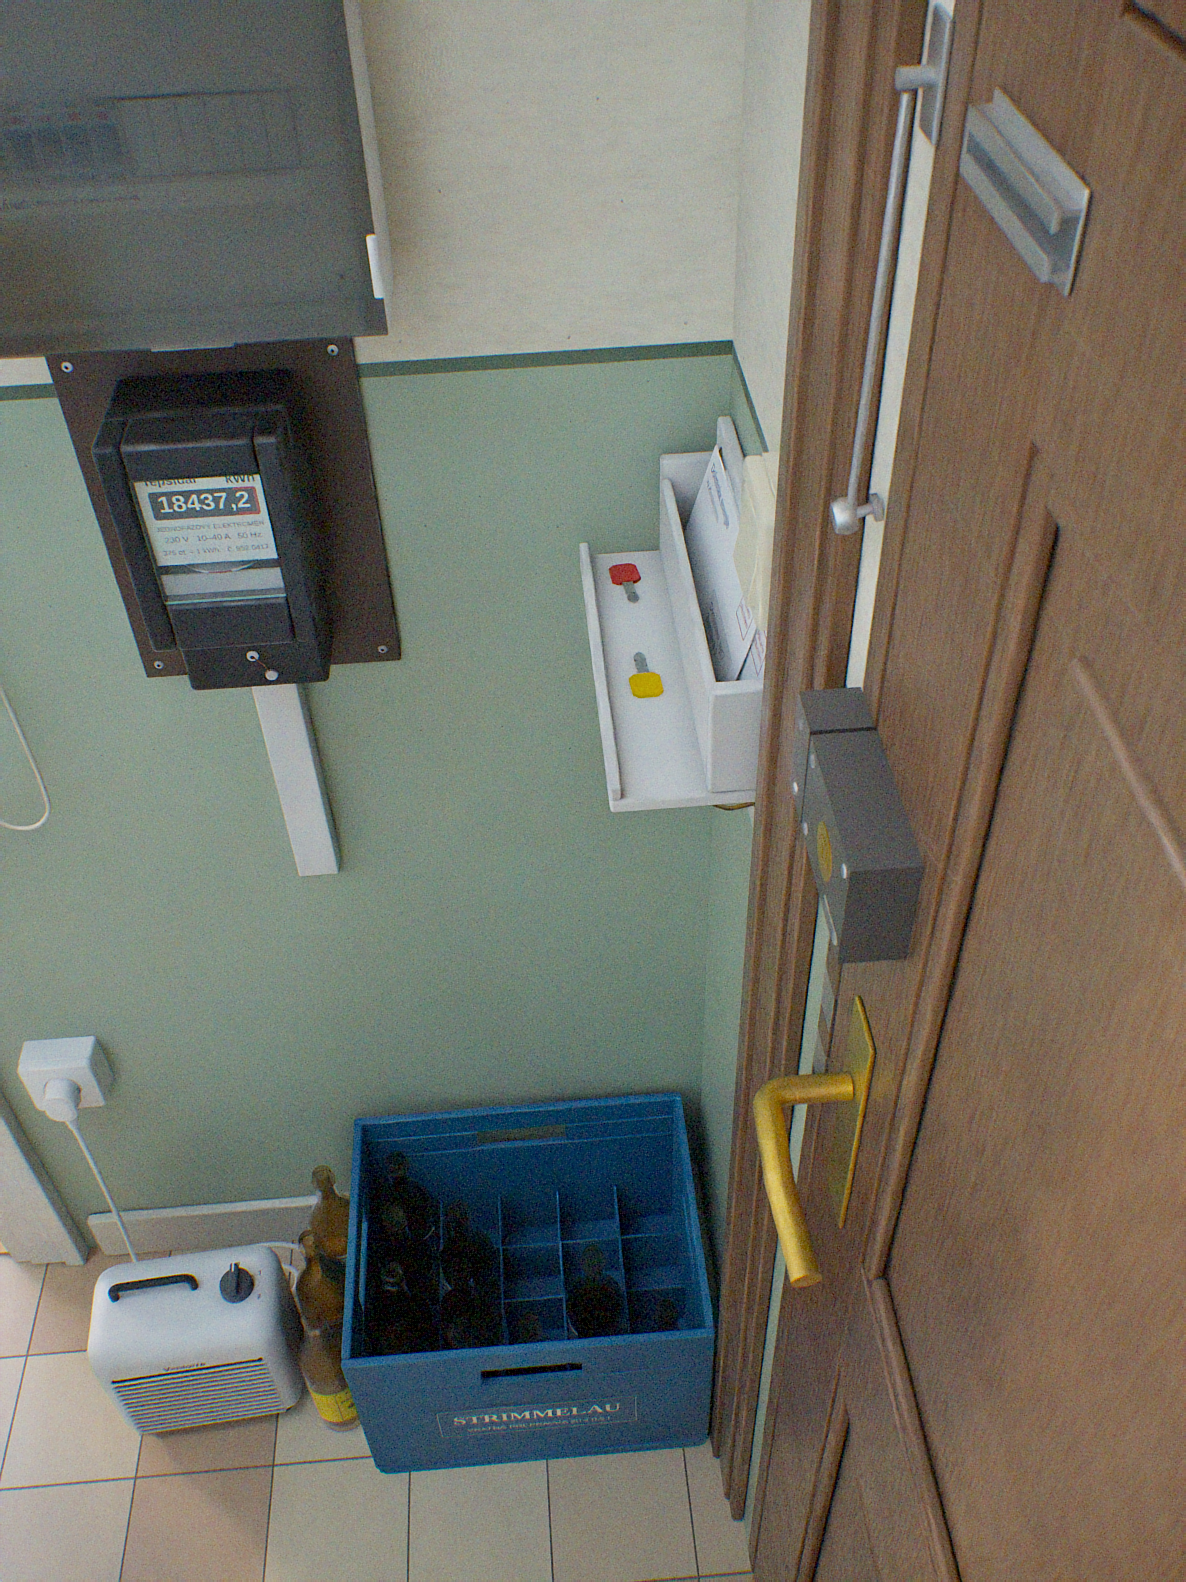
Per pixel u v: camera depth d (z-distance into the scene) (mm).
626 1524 1627
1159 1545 442
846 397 658
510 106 944
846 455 669
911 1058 695
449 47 917
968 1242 633
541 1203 1852
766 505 830
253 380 1030
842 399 666
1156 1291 430
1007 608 507
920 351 581
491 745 1336
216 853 1407
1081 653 467
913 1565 767
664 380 1090
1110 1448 478
